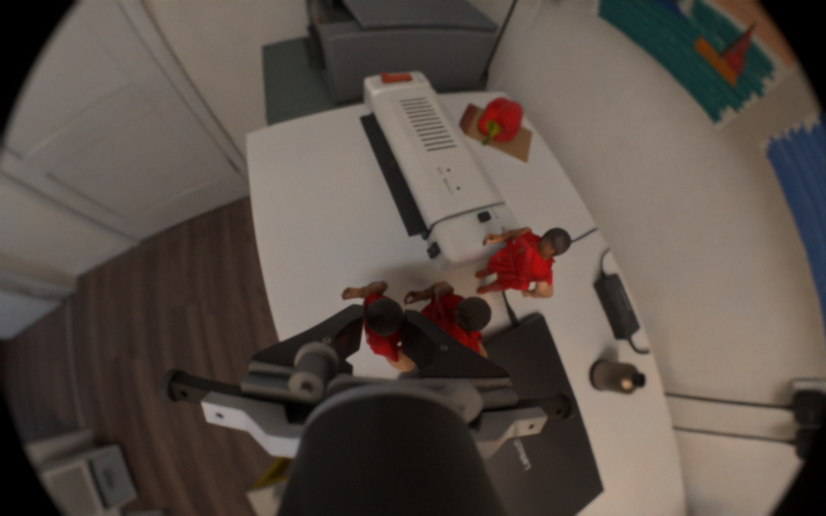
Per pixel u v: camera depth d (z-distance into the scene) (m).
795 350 0.127
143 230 0.865
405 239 0.324
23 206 0.338
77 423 0.563
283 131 0.351
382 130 0.324
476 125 0.403
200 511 0.615
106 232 0.711
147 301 0.846
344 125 0.370
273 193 0.316
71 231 0.579
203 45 0.409
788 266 0.135
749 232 0.178
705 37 0.136
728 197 0.194
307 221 0.312
